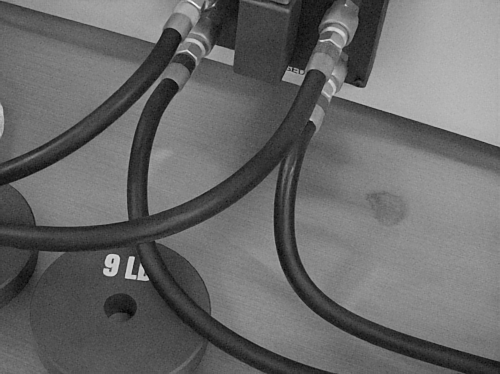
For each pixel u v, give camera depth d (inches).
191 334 27.41
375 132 36.08
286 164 28.48
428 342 28.06
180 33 28.90
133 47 38.37
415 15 31.77
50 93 35.93
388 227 32.67
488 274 31.56
